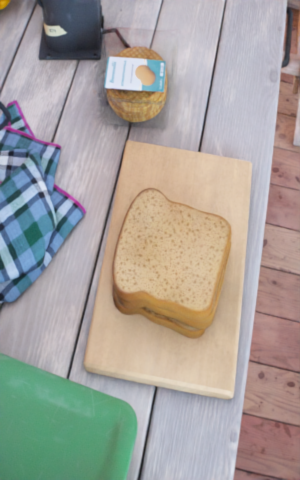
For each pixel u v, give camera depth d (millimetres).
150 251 701
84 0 873
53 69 919
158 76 835
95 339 708
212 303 675
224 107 886
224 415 686
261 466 1528
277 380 1631
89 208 809
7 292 740
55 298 751
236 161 821
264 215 805
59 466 590
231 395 683
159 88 825
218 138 860
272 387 1622
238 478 1515
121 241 708
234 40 948
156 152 827
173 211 725
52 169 822
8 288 742
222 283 715
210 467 660
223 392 682
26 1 989
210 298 674
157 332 712
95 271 768
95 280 762
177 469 659
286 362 1653
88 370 702
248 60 929
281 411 1592
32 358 716
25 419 611
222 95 896
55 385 623
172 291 679
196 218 720
